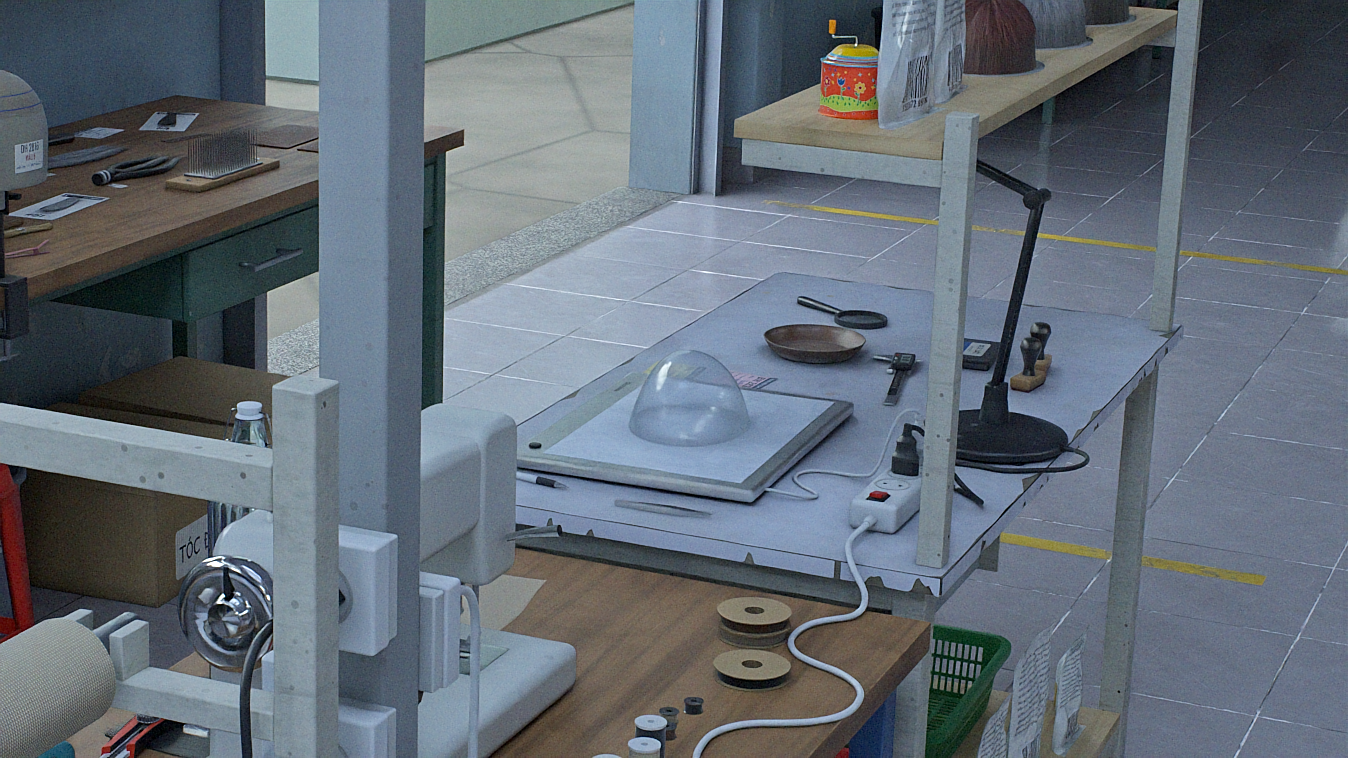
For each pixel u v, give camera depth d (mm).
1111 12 3713
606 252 7813
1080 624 5005
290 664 1601
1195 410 6429
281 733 1616
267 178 4906
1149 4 12978
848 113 2921
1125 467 4041
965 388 3638
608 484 3176
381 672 1717
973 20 3250
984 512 3126
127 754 2454
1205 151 9710
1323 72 11612
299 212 4930
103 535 4910
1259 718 4599
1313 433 6277
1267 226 8495
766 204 8545
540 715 2599
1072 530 5529
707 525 3044
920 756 3019
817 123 2891
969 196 2824
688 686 2684
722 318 3957
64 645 1603
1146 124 10209
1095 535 5504
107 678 1621
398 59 1617
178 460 1597
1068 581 5230
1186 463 6011
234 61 5861
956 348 2862
